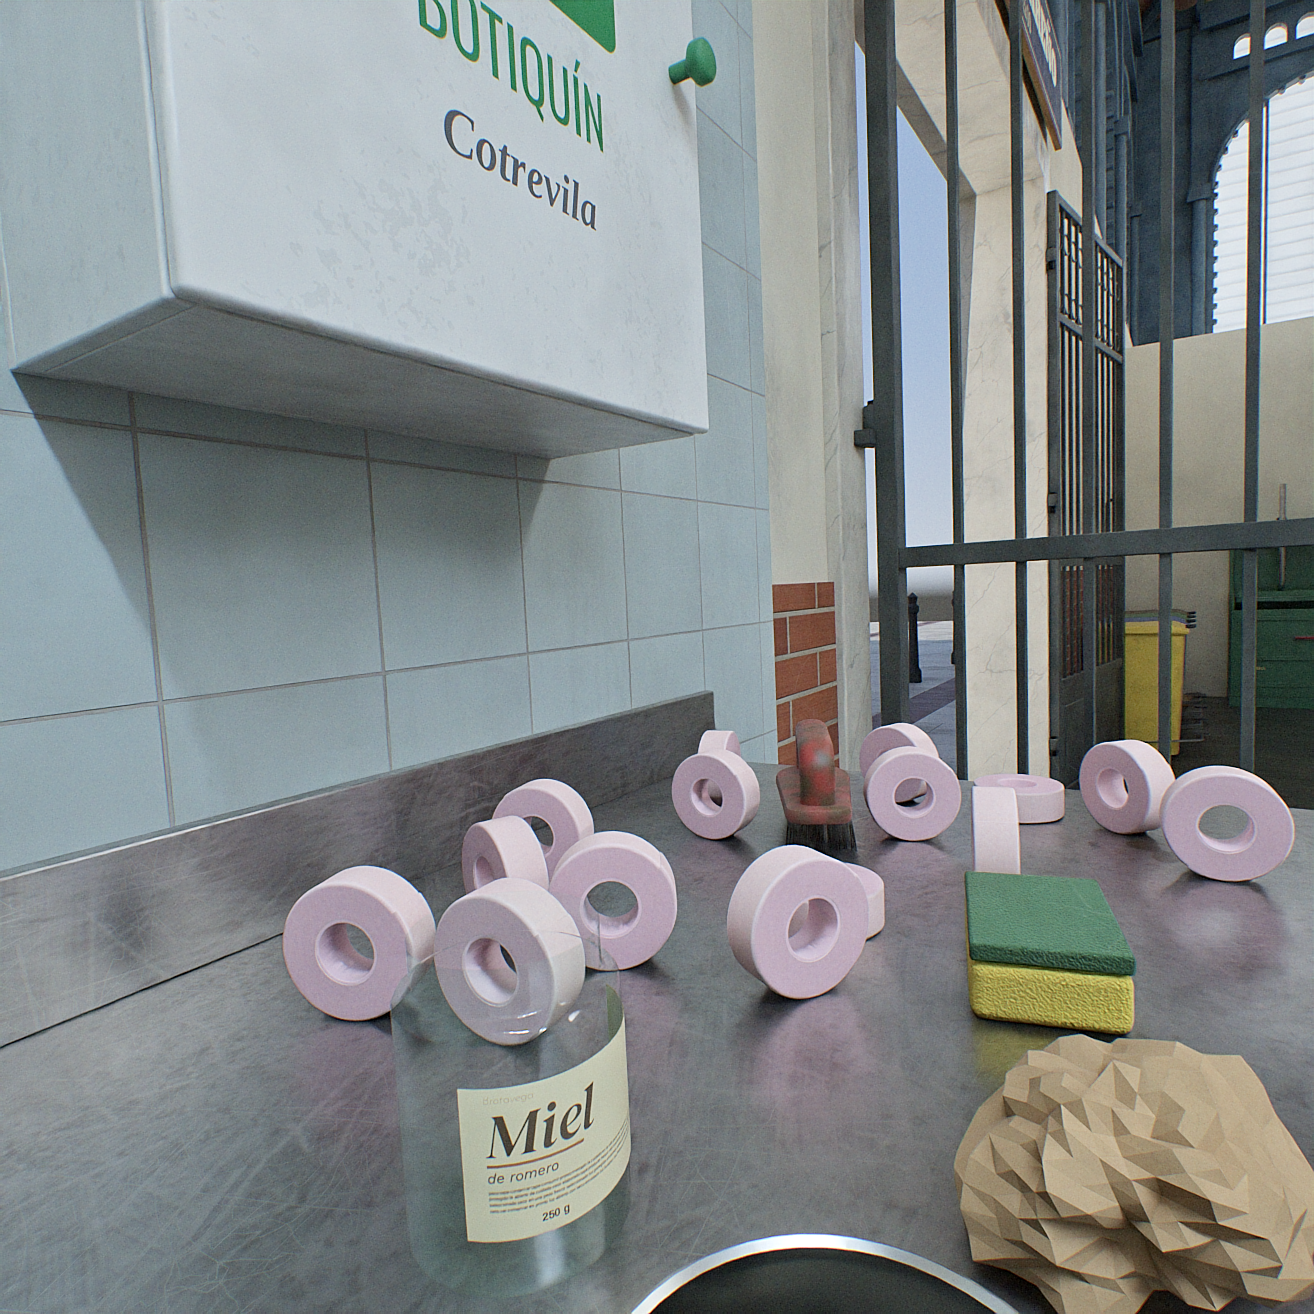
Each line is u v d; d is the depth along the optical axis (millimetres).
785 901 384
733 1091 324
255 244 329
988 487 3754
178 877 449
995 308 3666
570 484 752
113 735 435
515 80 453
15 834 399
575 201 498
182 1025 396
